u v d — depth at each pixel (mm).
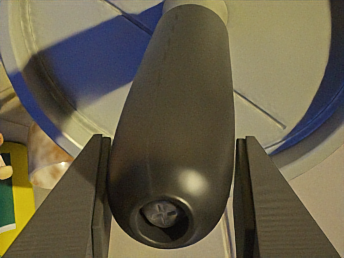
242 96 272
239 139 196
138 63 270
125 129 184
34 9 265
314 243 163
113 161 179
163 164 170
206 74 200
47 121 271
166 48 212
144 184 170
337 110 266
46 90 275
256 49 262
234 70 267
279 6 254
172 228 178
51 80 276
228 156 182
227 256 646
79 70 274
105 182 184
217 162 176
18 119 664
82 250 163
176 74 197
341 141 261
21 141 707
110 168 180
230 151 185
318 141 264
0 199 678
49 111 271
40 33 269
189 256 669
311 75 264
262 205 174
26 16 265
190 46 211
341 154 601
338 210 594
